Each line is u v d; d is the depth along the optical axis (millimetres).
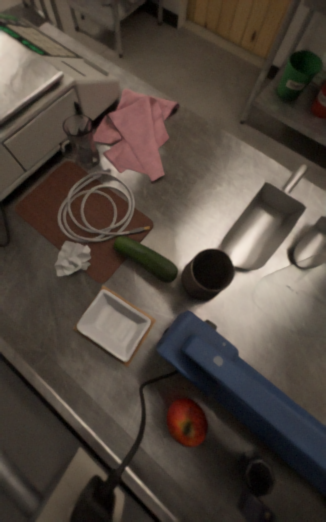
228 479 396
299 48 1693
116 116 620
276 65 1857
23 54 489
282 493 391
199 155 606
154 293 493
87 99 562
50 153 573
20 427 303
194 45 2074
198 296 454
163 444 410
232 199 567
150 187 574
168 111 641
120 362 418
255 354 458
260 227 541
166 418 422
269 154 1712
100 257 512
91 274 500
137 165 591
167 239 531
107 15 1843
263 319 479
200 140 622
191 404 390
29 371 364
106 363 450
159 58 2017
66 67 538
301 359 456
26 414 331
